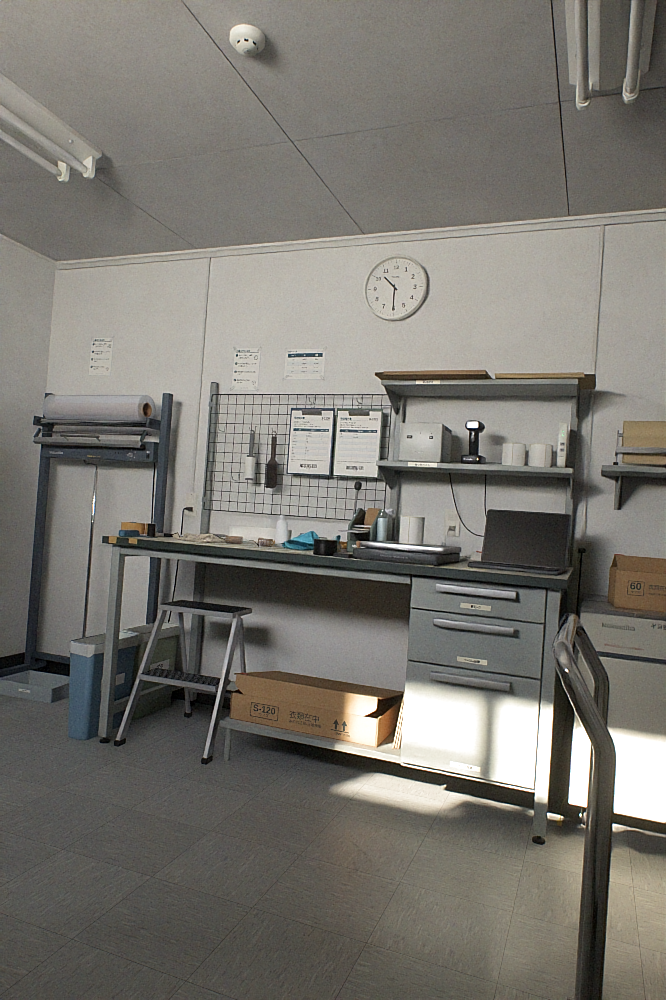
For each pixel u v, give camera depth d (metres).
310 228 3.326
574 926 1.807
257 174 2.823
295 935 1.687
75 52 2.124
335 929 1.722
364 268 3.359
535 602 2.300
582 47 1.797
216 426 3.626
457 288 3.187
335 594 3.344
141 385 3.811
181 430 3.704
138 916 1.720
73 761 2.689
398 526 3.243
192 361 3.696
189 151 2.676
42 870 1.899
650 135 2.355
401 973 1.574
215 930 1.685
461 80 2.131
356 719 2.635
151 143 2.636
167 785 2.524
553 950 1.698
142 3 1.895
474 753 2.352
